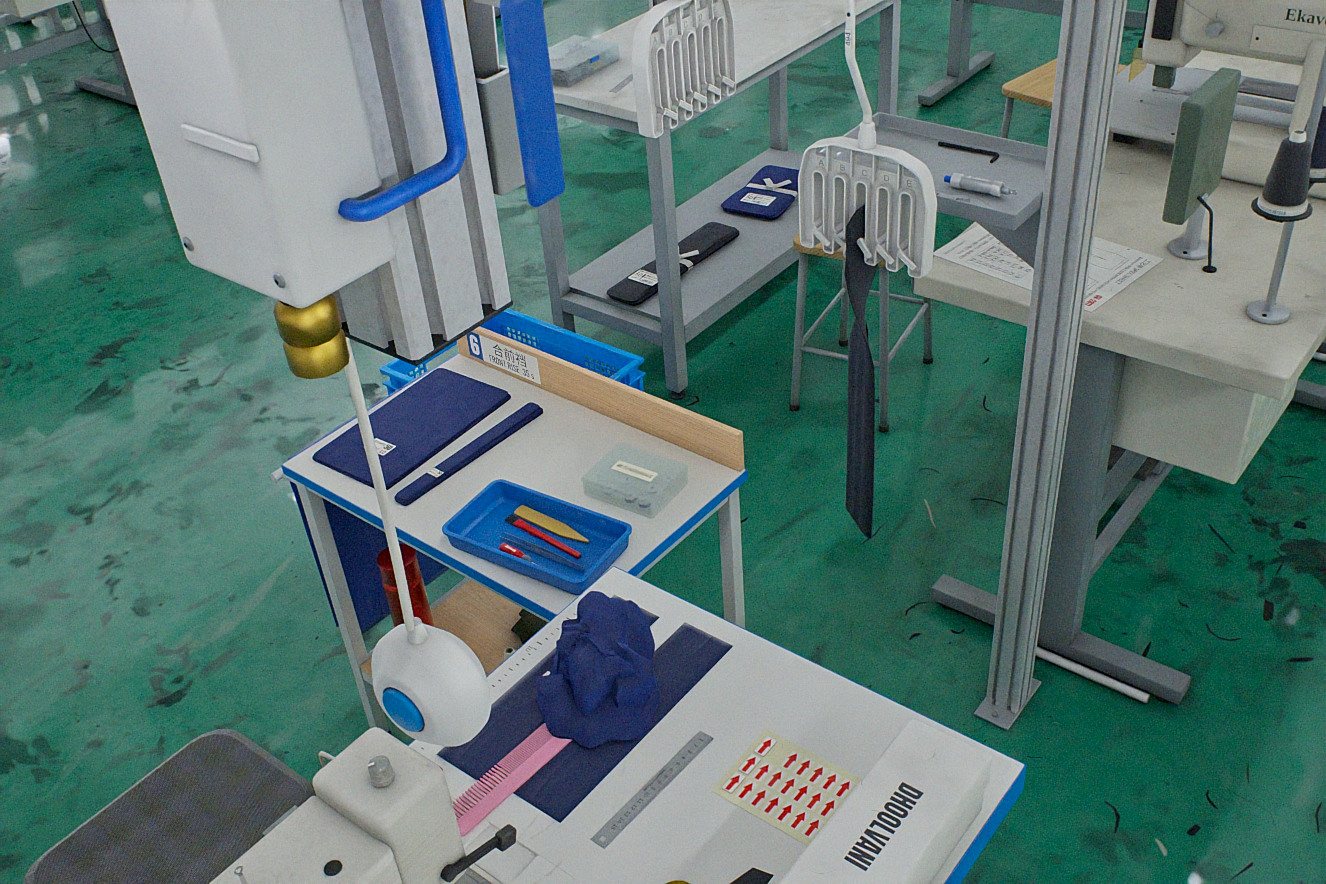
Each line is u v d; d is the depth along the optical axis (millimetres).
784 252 3421
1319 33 2150
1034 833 2157
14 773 2418
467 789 1355
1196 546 2691
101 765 2419
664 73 1744
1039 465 2047
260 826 1655
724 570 2067
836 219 1753
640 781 1348
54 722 2515
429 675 735
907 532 2790
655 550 1828
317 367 527
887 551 2745
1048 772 2255
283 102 441
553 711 1399
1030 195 1830
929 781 1225
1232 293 2037
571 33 5537
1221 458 2113
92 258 4125
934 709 2388
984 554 2717
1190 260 2129
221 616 2727
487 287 570
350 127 467
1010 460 2966
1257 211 1808
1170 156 2445
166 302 3855
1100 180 1782
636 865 1266
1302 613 2517
